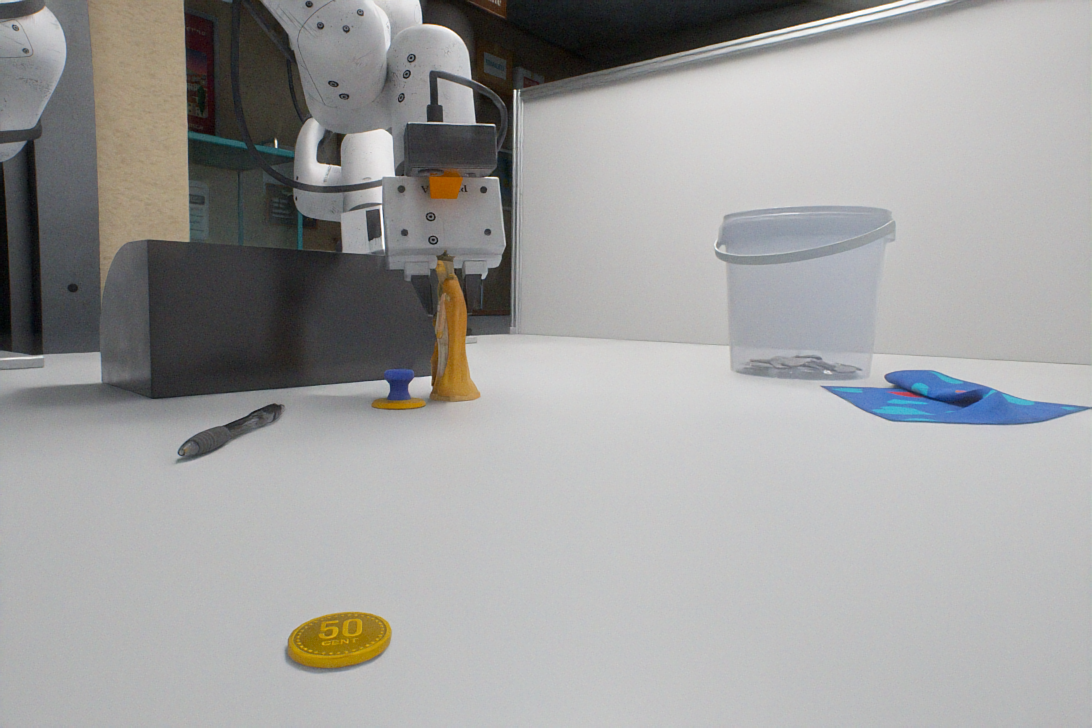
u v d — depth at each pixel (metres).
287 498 0.297
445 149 0.523
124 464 0.353
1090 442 0.457
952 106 1.155
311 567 0.222
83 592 0.204
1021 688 0.164
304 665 0.164
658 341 1.491
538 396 0.616
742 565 0.230
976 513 0.294
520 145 1.693
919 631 0.187
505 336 1.603
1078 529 0.279
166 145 1.450
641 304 1.513
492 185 0.611
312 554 0.233
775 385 0.731
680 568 0.226
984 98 1.129
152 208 1.434
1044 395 0.690
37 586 0.209
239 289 0.613
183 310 0.582
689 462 0.373
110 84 1.370
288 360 0.648
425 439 0.422
